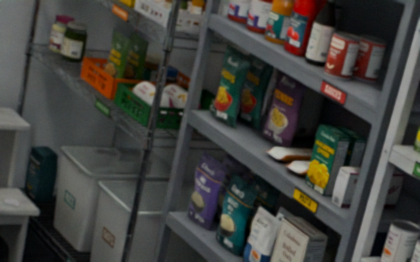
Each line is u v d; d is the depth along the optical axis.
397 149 2.706
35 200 4.321
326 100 3.508
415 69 2.656
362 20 3.362
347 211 2.936
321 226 3.544
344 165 3.012
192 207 3.543
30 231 4.464
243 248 3.372
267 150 3.262
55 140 4.488
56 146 4.502
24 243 4.343
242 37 3.216
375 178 2.770
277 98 3.306
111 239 3.783
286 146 3.312
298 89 3.250
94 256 3.896
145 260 3.776
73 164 3.987
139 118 3.599
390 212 3.024
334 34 2.944
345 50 2.933
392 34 3.258
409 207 3.111
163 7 3.460
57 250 4.027
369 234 2.806
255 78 3.414
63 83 4.401
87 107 4.508
